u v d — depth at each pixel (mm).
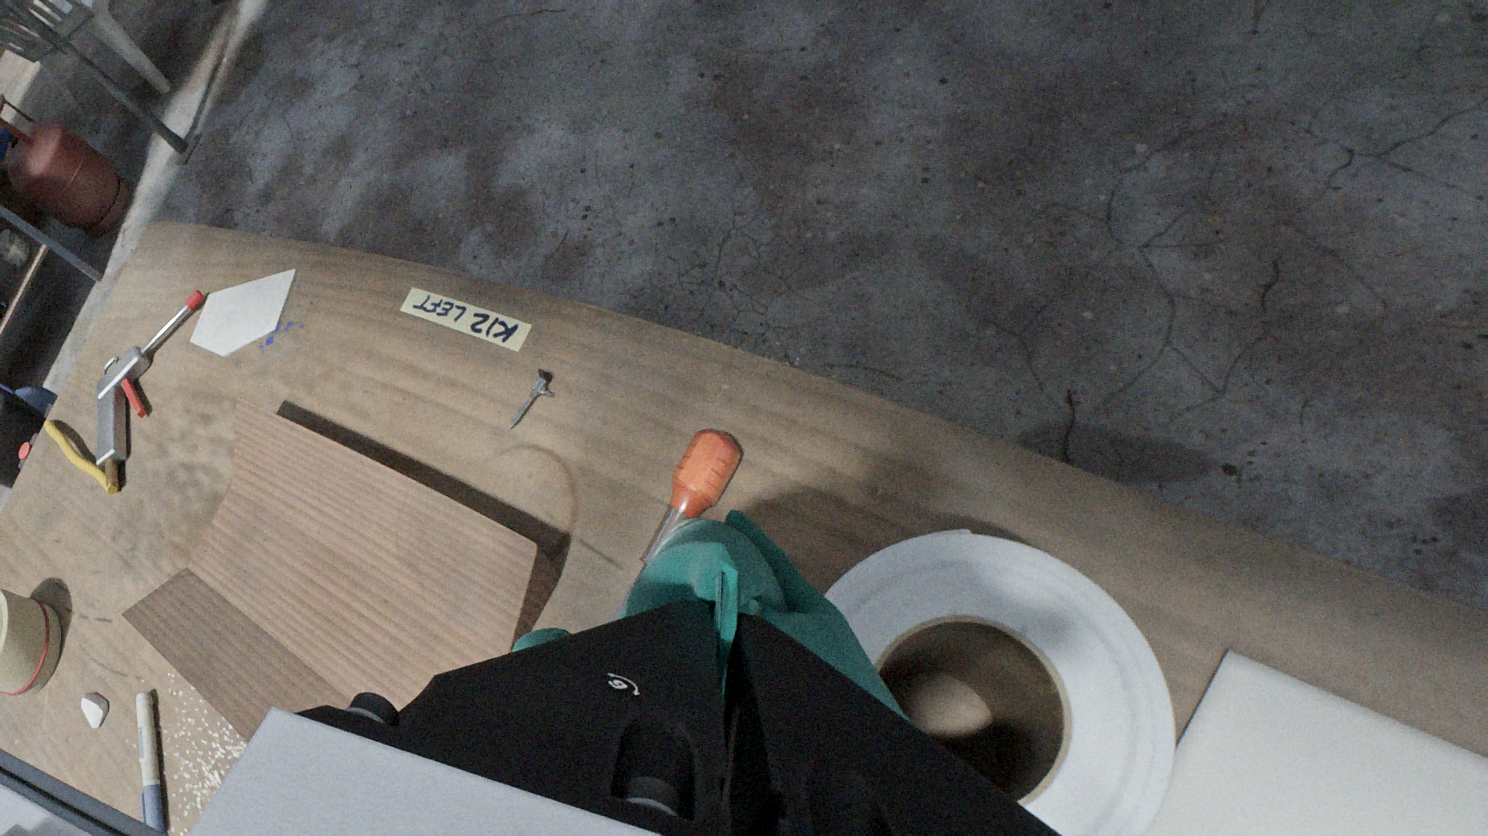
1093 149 577
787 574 161
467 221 1486
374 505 539
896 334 787
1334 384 370
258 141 2155
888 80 814
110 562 836
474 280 561
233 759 630
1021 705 206
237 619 644
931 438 285
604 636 82
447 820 54
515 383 513
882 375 798
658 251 1127
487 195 1457
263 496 663
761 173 985
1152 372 516
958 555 211
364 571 562
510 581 441
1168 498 492
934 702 263
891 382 786
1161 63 508
